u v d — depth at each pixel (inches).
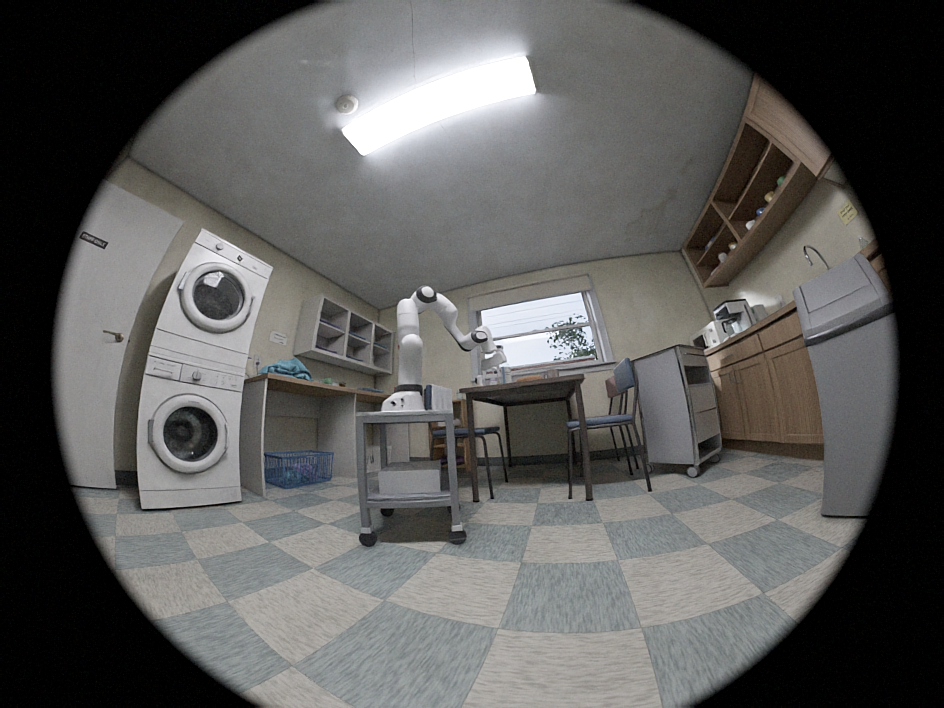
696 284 82.38
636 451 78.55
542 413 94.49
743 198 32.79
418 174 56.68
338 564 22.18
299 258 83.44
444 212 72.98
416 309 46.64
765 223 30.55
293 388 68.51
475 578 21.22
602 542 25.45
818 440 18.05
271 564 18.31
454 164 54.46
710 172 43.33
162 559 8.64
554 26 14.13
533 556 25.11
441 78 28.73
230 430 38.45
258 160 37.13
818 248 19.40
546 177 59.29
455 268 106.04
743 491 24.69
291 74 17.83
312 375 89.01
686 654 4.82
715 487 31.02
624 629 9.82
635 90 26.21
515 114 39.09
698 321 79.63
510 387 53.21
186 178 28.87
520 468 85.52
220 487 32.49
